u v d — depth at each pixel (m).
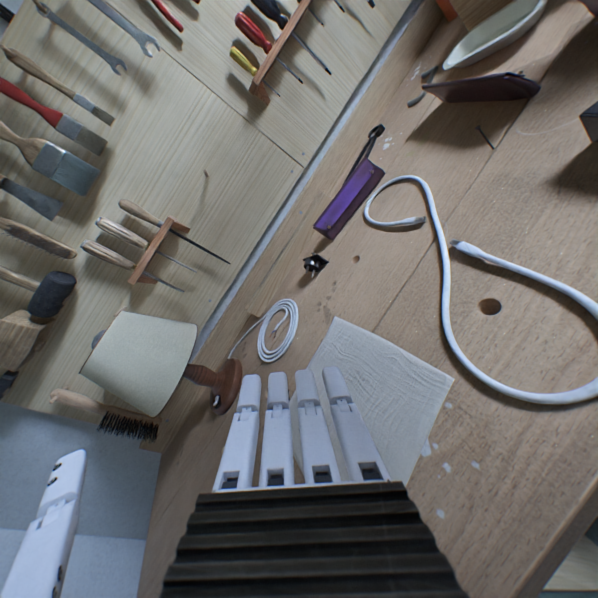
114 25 0.486
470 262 0.271
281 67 0.588
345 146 0.680
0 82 0.433
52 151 0.467
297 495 0.077
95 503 0.734
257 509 0.074
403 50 0.666
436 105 0.483
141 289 0.612
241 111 0.585
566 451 0.159
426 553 0.058
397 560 0.056
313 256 0.508
